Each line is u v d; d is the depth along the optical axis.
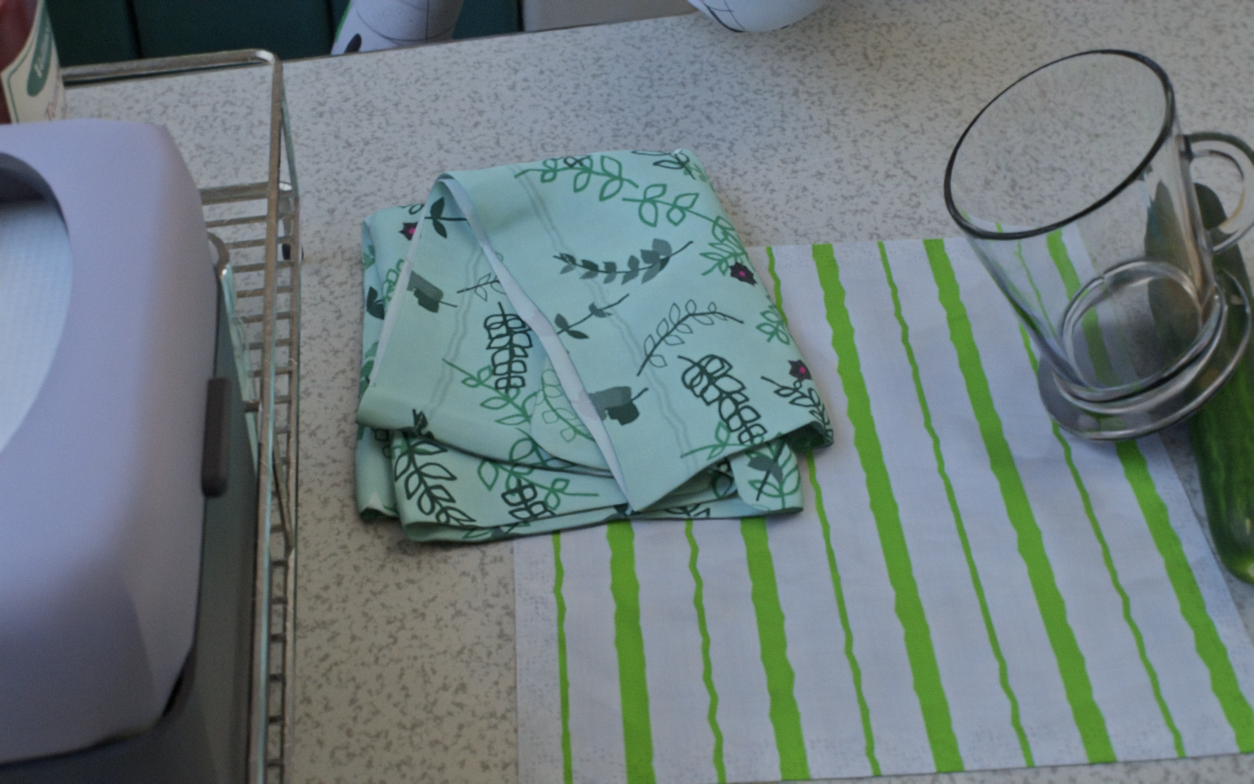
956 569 0.643
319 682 0.613
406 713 0.602
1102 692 0.600
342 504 0.676
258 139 0.863
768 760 0.583
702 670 0.611
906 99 0.875
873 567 0.645
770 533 0.659
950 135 0.851
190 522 0.423
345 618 0.634
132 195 0.464
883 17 0.934
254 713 0.480
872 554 0.650
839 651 0.616
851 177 0.827
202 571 0.435
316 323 0.757
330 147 0.856
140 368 0.414
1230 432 0.644
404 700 0.606
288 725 0.554
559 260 0.760
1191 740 0.585
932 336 0.740
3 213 0.501
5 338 0.460
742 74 0.896
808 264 0.778
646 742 0.589
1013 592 0.634
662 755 0.585
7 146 0.482
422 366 0.703
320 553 0.658
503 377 0.711
